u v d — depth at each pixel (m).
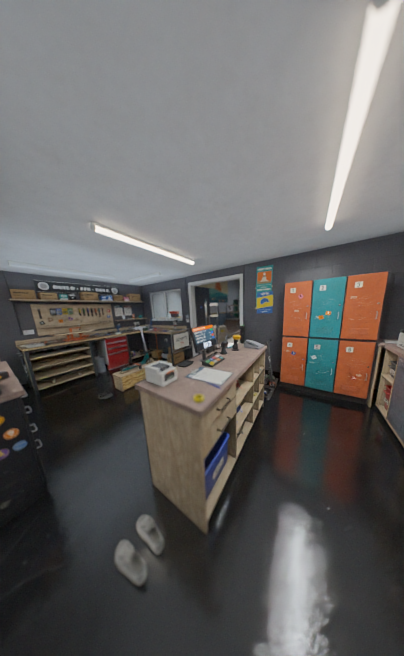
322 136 0.793
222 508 1.095
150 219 1.440
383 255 2.050
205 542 0.939
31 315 3.097
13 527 1.045
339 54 0.534
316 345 2.282
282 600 0.743
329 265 2.370
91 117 0.674
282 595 0.756
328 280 2.071
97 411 2.248
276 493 1.168
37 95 0.600
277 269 2.772
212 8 0.442
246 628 0.682
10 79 0.556
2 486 1.047
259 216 1.471
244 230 1.726
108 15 0.445
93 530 1.013
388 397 1.848
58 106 0.634
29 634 0.690
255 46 0.510
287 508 1.079
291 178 1.047
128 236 1.701
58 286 3.397
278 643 0.649
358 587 0.768
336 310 2.082
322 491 1.168
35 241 1.762
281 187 1.123
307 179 1.061
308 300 2.235
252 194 1.180
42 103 0.623
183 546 0.927
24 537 0.995
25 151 0.800
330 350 2.200
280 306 2.856
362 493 1.144
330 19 0.467
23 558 0.909
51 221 1.403
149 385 1.078
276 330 2.972
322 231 1.835
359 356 2.038
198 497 0.944
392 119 0.732
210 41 0.496
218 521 1.029
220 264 3.019
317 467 1.341
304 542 0.921
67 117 0.671
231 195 1.180
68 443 1.710
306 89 0.617
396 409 1.586
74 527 1.031
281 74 0.574
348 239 2.101
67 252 2.110
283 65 0.553
